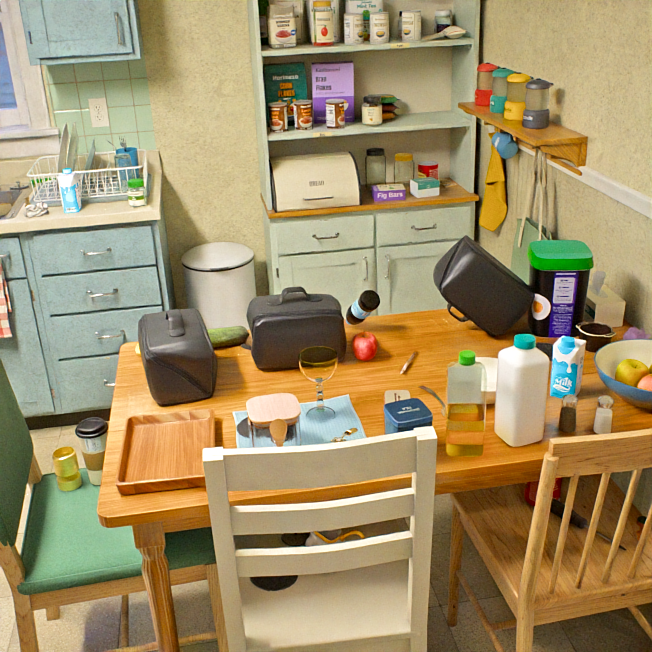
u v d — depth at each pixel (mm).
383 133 3528
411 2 3322
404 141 3558
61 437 3233
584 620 2241
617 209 2303
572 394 1725
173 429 1811
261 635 1643
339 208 3285
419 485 1442
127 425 1790
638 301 2244
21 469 1921
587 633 2198
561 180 2641
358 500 1454
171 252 3610
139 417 1825
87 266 2959
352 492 1617
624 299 2319
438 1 3339
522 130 2541
